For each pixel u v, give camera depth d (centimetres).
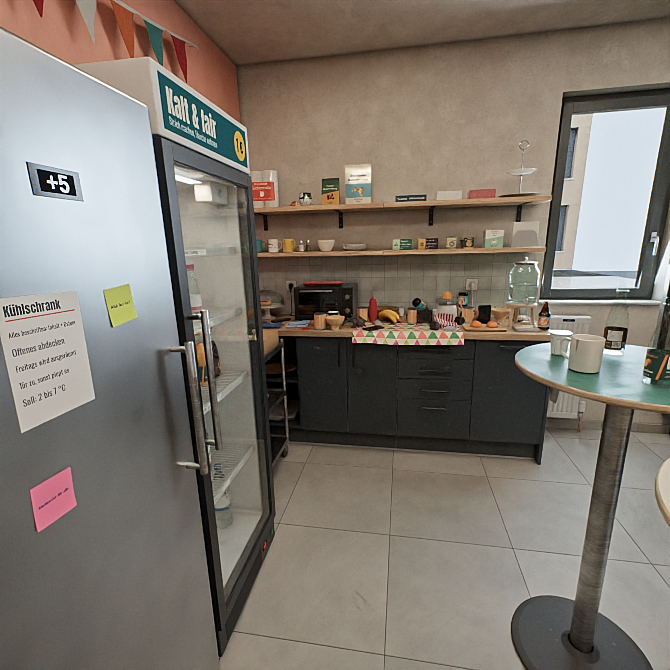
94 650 76.2
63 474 68.0
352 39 248.7
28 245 60.9
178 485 103.5
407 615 156.2
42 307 63.4
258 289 163.5
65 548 68.9
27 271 60.9
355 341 248.7
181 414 104.2
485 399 252.7
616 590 165.6
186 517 107.8
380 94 270.3
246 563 158.0
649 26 237.1
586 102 258.8
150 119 95.8
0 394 57.2
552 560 181.3
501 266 283.9
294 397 329.0
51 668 66.9
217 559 131.4
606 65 245.2
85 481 72.9
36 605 63.8
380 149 279.0
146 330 89.2
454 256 287.7
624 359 120.6
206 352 110.9
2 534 58.0
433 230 286.6
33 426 62.3
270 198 280.1
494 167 269.6
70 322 68.7
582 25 240.5
